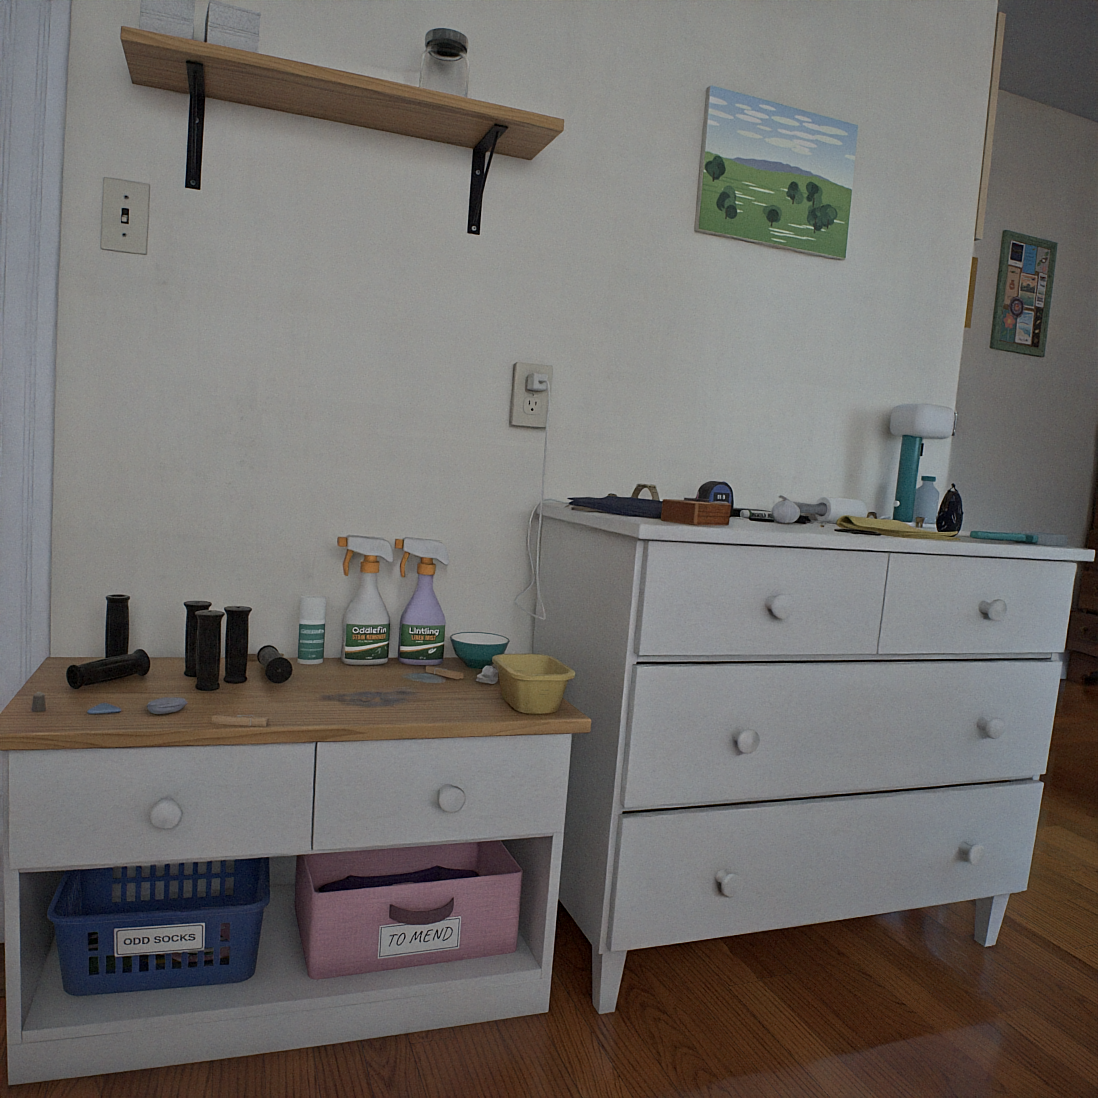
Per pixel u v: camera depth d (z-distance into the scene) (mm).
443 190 1542
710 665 1328
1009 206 3866
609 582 1359
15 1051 1108
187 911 1206
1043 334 4003
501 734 1250
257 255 1451
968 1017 1436
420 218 1535
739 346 1787
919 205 1897
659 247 1698
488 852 1550
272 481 1507
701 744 1334
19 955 1096
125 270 1386
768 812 1395
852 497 1933
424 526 1609
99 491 1415
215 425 1463
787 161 1750
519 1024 1341
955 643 1487
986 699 1530
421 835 1244
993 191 3824
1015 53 3441
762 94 1733
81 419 1392
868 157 1837
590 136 1622
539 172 1598
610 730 1335
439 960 1355
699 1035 1346
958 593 1475
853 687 1422
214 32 1271
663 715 1304
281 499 1516
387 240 1521
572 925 1651
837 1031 1378
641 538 1237
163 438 1438
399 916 1300
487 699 1359
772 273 1792
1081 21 3150
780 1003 1446
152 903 1403
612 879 1330
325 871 1502
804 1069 1282
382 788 1215
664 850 1336
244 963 1255
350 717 1211
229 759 1138
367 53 1468
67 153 1335
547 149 1597
